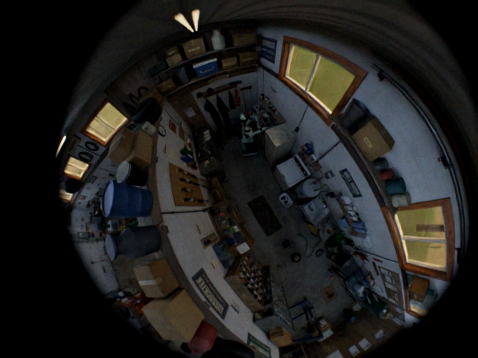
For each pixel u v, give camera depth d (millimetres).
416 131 432
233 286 1060
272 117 3268
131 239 306
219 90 2489
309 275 2316
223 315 487
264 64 2050
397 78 388
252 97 3388
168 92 1437
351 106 816
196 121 2924
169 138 1635
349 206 1644
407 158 593
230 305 711
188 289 441
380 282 976
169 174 1336
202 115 2886
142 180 724
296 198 3153
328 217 2357
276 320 671
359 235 1538
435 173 315
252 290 1186
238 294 996
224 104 2910
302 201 3314
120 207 333
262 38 1468
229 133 4013
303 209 2535
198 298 417
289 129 2553
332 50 744
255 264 2088
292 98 1957
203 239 1367
